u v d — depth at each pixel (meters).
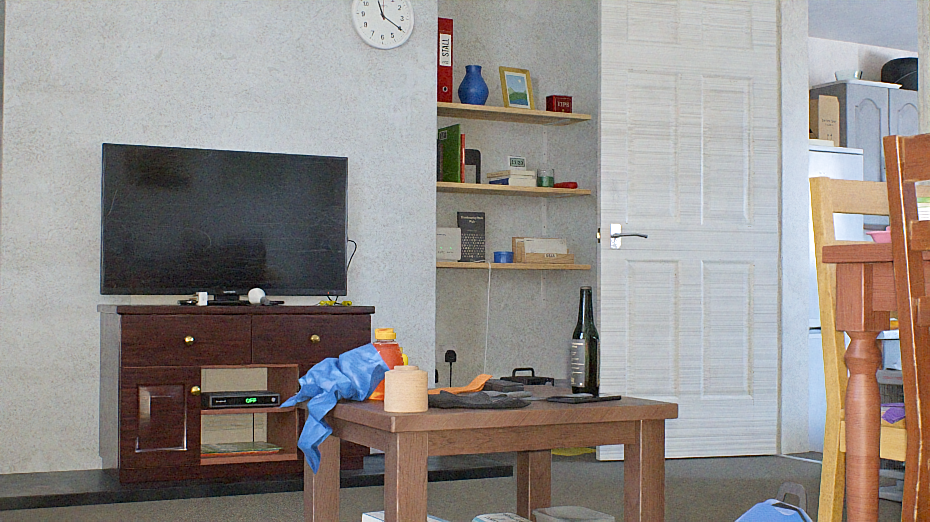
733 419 4.924
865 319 1.990
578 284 5.713
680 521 3.531
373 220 4.711
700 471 4.540
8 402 4.094
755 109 4.980
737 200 4.954
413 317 4.780
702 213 4.912
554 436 2.300
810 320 5.617
